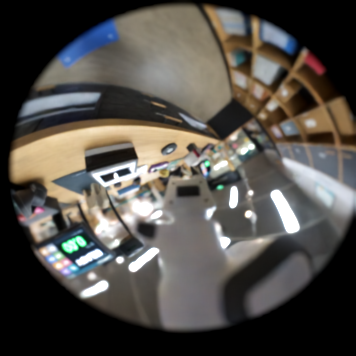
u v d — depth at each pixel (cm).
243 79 41.3
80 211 12.7
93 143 9.0
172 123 33.6
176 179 17.7
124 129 13.0
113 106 13.8
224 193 403.3
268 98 45.0
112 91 16.3
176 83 54.8
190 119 78.8
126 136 15.2
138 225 6.6
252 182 295.1
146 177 61.7
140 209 720.3
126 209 432.1
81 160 8.4
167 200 12.3
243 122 120.5
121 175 16.6
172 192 14.0
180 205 11.3
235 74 41.4
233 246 6.9
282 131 53.8
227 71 43.6
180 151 53.4
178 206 11.2
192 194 12.9
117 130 11.8
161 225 6.9
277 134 75.2
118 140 14.3
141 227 6.5
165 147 33.1
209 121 166.3
